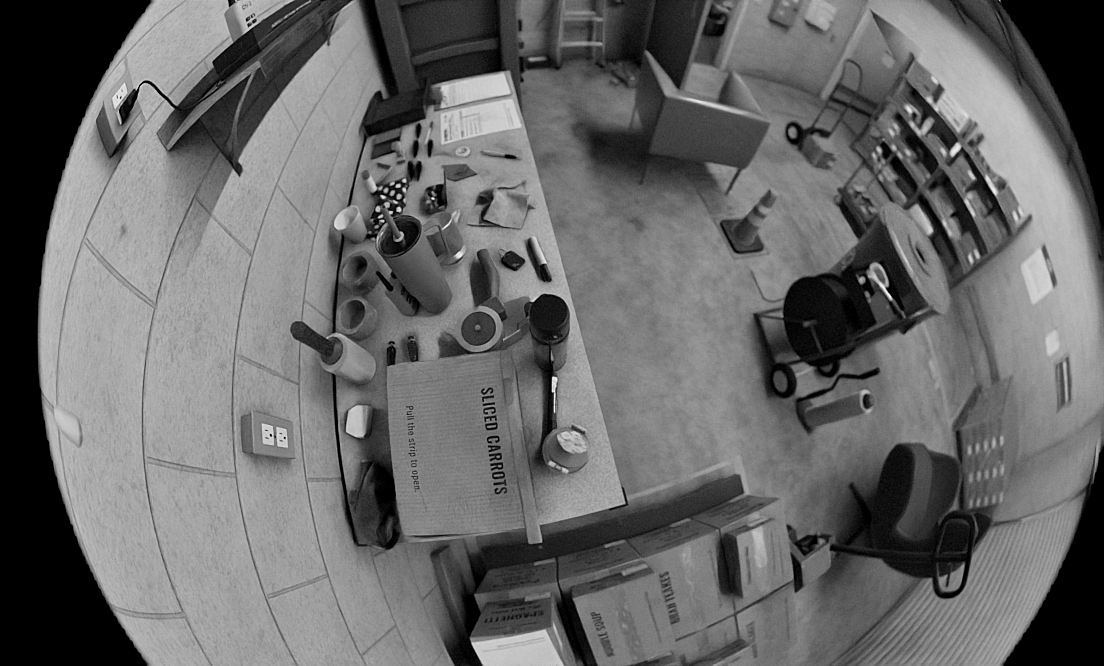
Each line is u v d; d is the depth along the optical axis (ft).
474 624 3.053
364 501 1.744
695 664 2.545
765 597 2.974
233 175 1.089
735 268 6.327
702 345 5.693
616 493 2.091
